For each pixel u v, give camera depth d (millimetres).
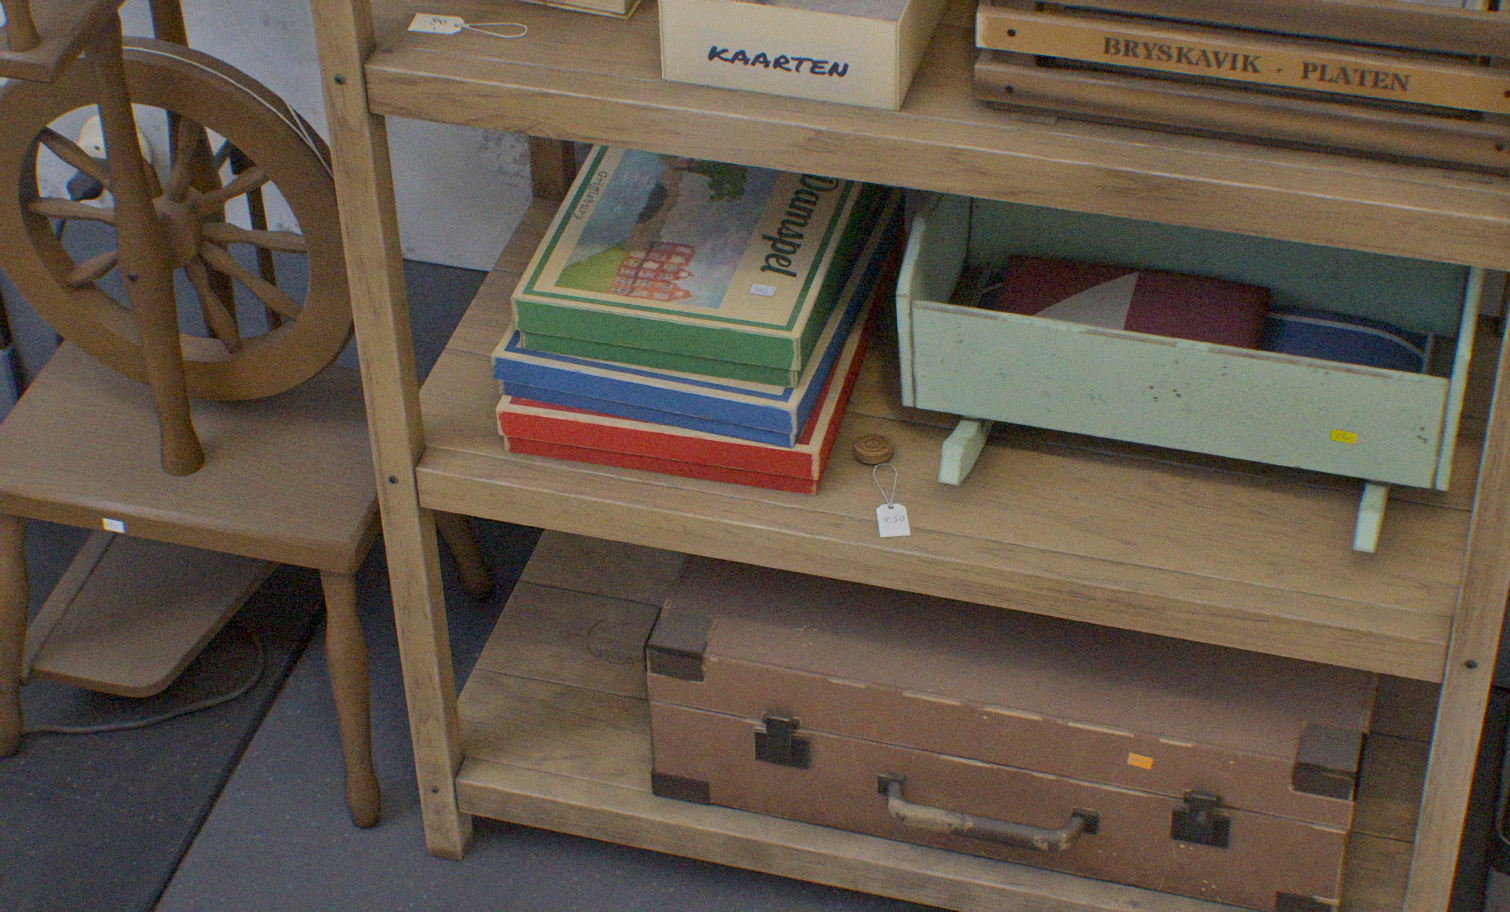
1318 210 1867
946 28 2024
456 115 2017
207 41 2599
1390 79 1834
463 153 2594
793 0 2045
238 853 2543
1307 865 2276
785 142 1952
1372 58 1831
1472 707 2086
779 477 2201
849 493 2205
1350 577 2116
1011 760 2296
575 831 2460
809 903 2478
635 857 2524
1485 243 1847
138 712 2680
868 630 2340
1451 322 2217
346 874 2520
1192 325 2180
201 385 2482
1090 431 2157
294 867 2529
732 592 2379
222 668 2721
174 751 2640
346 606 2464
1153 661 2302
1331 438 2089
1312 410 2072
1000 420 2176
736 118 1951
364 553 2435
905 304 2106
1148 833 2304
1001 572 2139
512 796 2455
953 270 2260
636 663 2563
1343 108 1862
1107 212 1914
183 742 2648
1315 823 2247
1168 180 1885
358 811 2542
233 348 2459
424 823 2505
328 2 1983
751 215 2251
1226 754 2226
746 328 2142
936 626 2341
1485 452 1944
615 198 2274
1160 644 2316
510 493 2232
